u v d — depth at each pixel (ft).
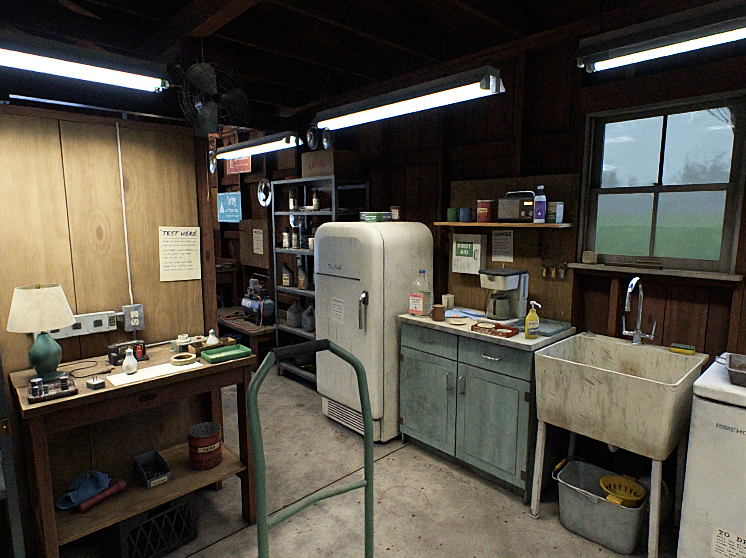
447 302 10.250
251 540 7.139
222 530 7.367
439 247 10.901
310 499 3.645
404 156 11.628
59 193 6.559
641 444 6.244
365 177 12.203
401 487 8.521
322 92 12.889
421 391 9.457
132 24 12.987
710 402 5.341
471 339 8.414
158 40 8.504
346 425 10.640
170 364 6.684
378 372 9.613
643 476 7.769
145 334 7.566
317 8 7.874
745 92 6.545
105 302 7.109
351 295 9.807
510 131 9.587
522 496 8.206
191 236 7.913
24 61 5.188
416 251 10.048
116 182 7.044
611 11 7.708
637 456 8.374
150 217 7.434
